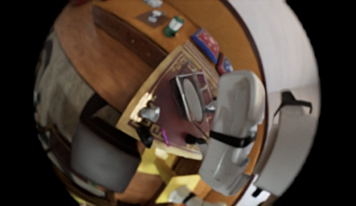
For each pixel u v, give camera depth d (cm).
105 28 52.8
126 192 45.7
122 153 34.0
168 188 32.9
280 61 45.9
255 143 74.1
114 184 22.6
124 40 65.2
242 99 8.4
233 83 9.9
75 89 41.3
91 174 15.7
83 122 24.8
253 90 6.2
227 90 10.8
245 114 7.3
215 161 9.2
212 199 50.8
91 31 46.0
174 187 35.2
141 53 75.0
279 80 64.7
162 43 55.2
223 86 11.6
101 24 46.6
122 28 51.0
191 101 22.9
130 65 79.9
